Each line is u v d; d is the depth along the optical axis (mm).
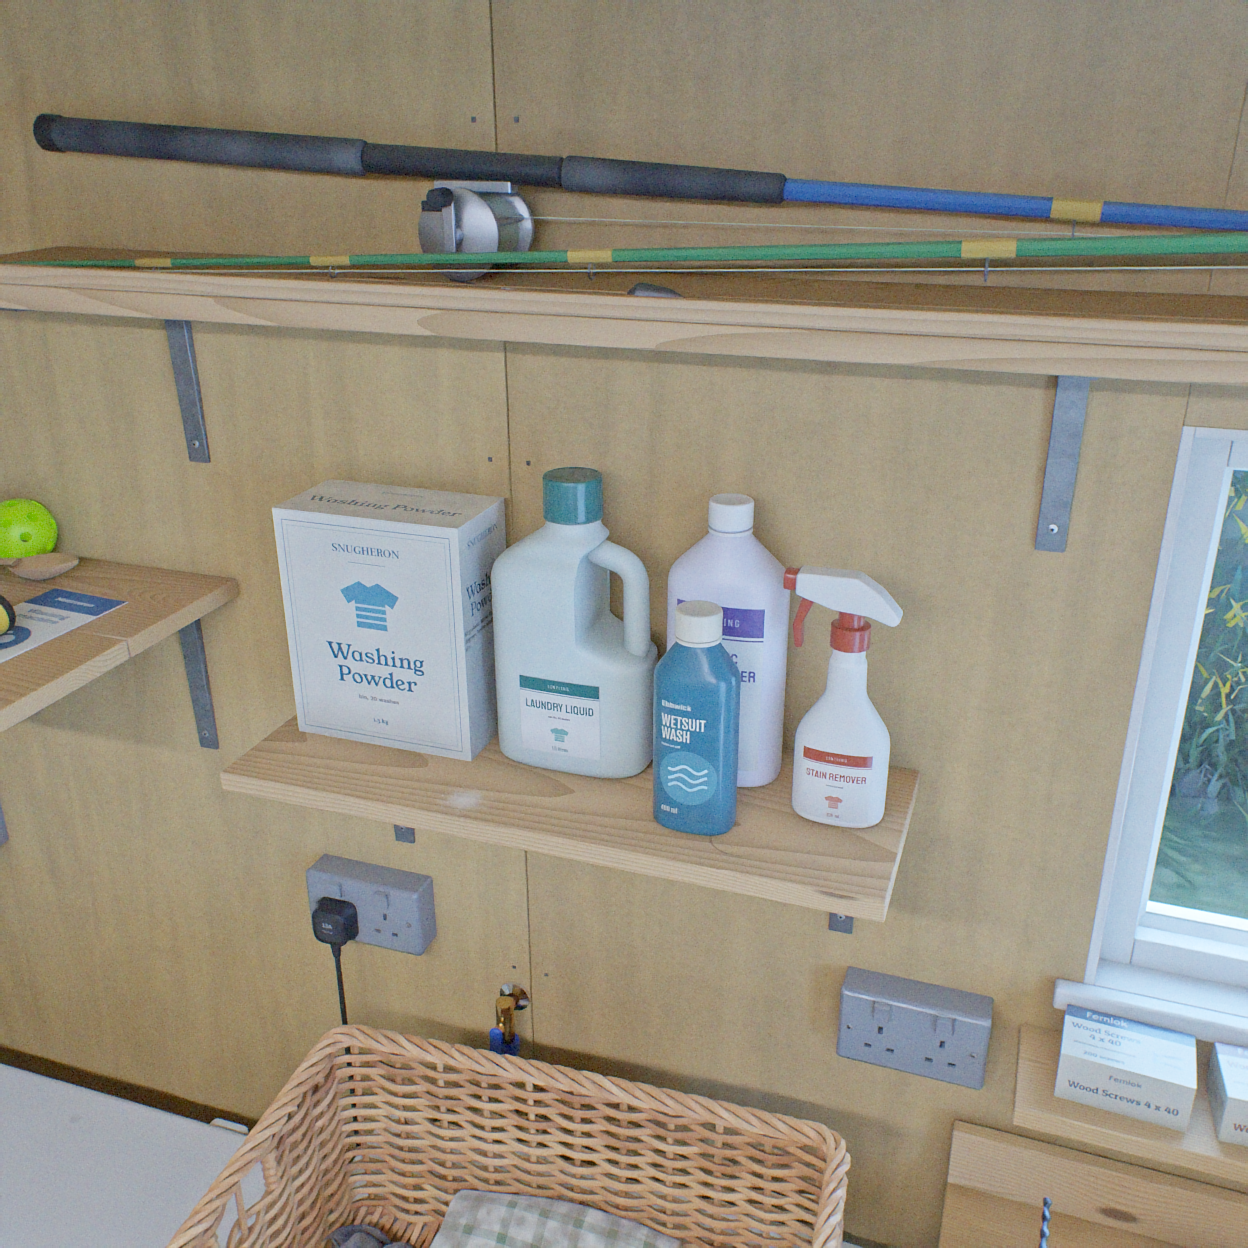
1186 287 927
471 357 1146
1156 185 909
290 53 1094
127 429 1313
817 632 1134
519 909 1384
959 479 1038
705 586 1054
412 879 1403
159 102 1155
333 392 1211
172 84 1143
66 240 1248
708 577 1052
